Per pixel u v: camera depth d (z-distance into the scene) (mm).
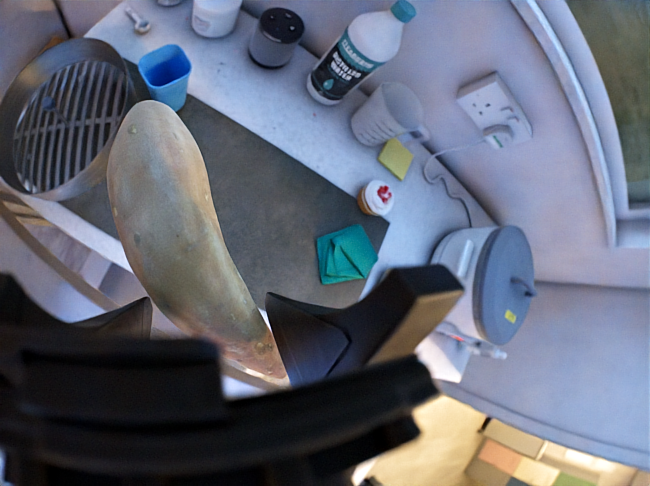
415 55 388
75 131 260
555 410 665
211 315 116
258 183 404
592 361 639
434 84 431
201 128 360
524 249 493
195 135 356
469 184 672
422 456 1886
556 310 888
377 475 1629
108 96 267
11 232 186
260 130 409
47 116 216
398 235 543
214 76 368
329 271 442
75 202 268
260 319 139
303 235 439
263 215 408
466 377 1102
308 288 442
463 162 602
